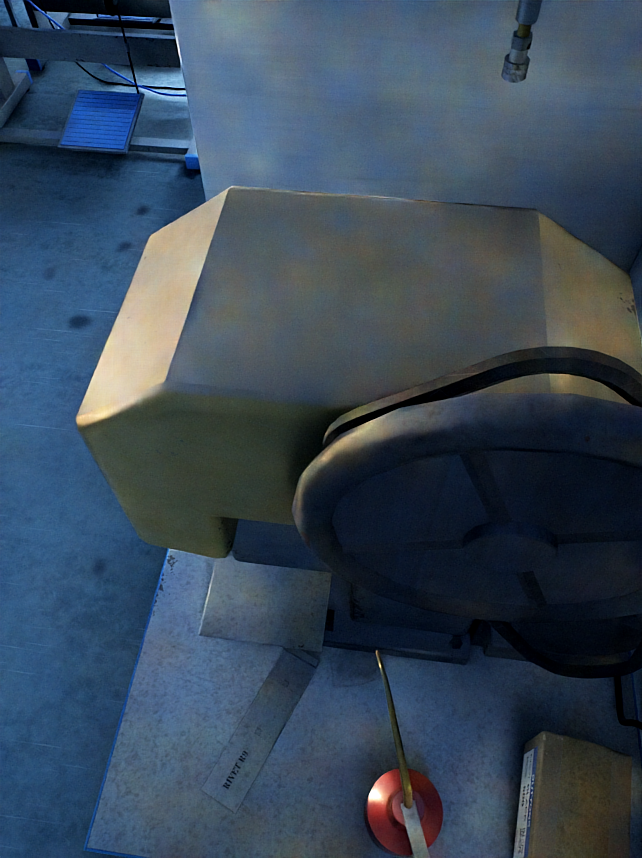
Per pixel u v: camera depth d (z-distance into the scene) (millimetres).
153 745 758
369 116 869
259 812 720
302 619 759
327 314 416
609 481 291
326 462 310
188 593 855
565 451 267
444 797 726
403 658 808
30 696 1512
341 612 811
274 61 826
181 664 807
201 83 862
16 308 2176
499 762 744
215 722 770
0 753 1448
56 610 1621
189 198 2474
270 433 398
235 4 777
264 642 745
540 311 415
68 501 1784
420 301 421
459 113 849
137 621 1604
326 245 451
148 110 2793
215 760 748
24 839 1359
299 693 785
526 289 426
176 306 433
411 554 383
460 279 431
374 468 294
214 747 756
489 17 752
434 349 399
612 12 732
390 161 919
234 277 435
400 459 284
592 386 407
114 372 437
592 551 350
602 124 836
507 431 262
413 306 419
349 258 443
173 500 492
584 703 777
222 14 788
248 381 388
